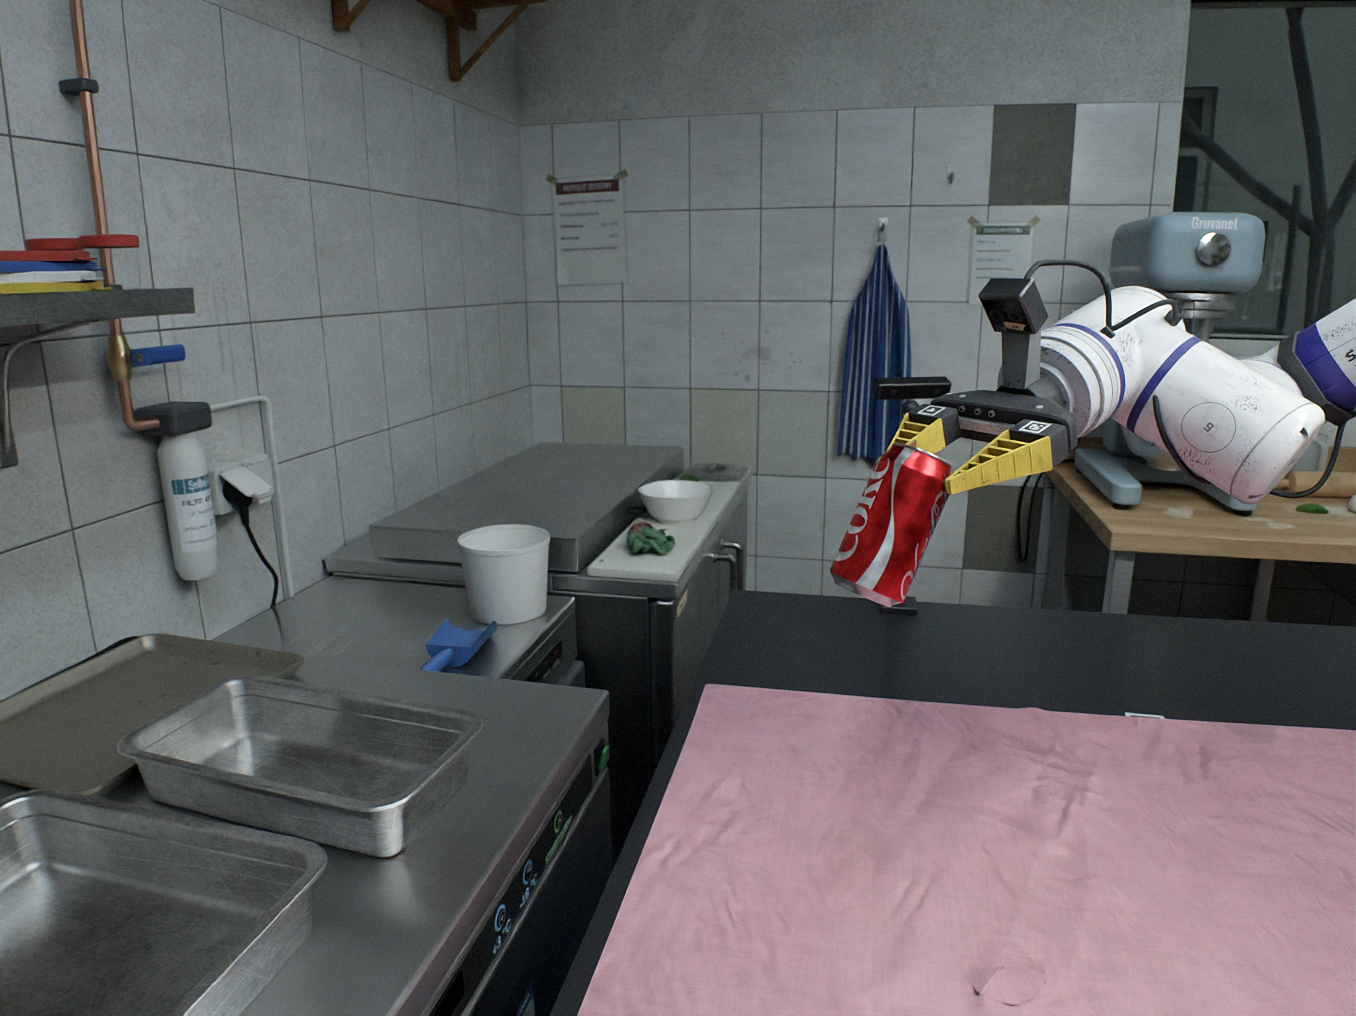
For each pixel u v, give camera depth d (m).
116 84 1.123
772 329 2.406
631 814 1.616
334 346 1.652
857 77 2.197
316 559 1.631
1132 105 2.062
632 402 2.552
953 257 2.250
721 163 2.326
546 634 1.375
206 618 1.354
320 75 1.552
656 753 1.575
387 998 0.576
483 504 1.751
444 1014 0.635
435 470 2.070
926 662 1.249
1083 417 0.726
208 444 1.341
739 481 2.143
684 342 2.472
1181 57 2.013
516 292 2.478
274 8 1.420
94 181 1.064
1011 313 0.690
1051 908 0.746
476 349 2.250
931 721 1.079
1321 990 0.638
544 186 2.453
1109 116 2.081
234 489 1.308
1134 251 1.818
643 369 2.519
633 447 2.334
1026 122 2.129
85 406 1.114
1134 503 1.783
